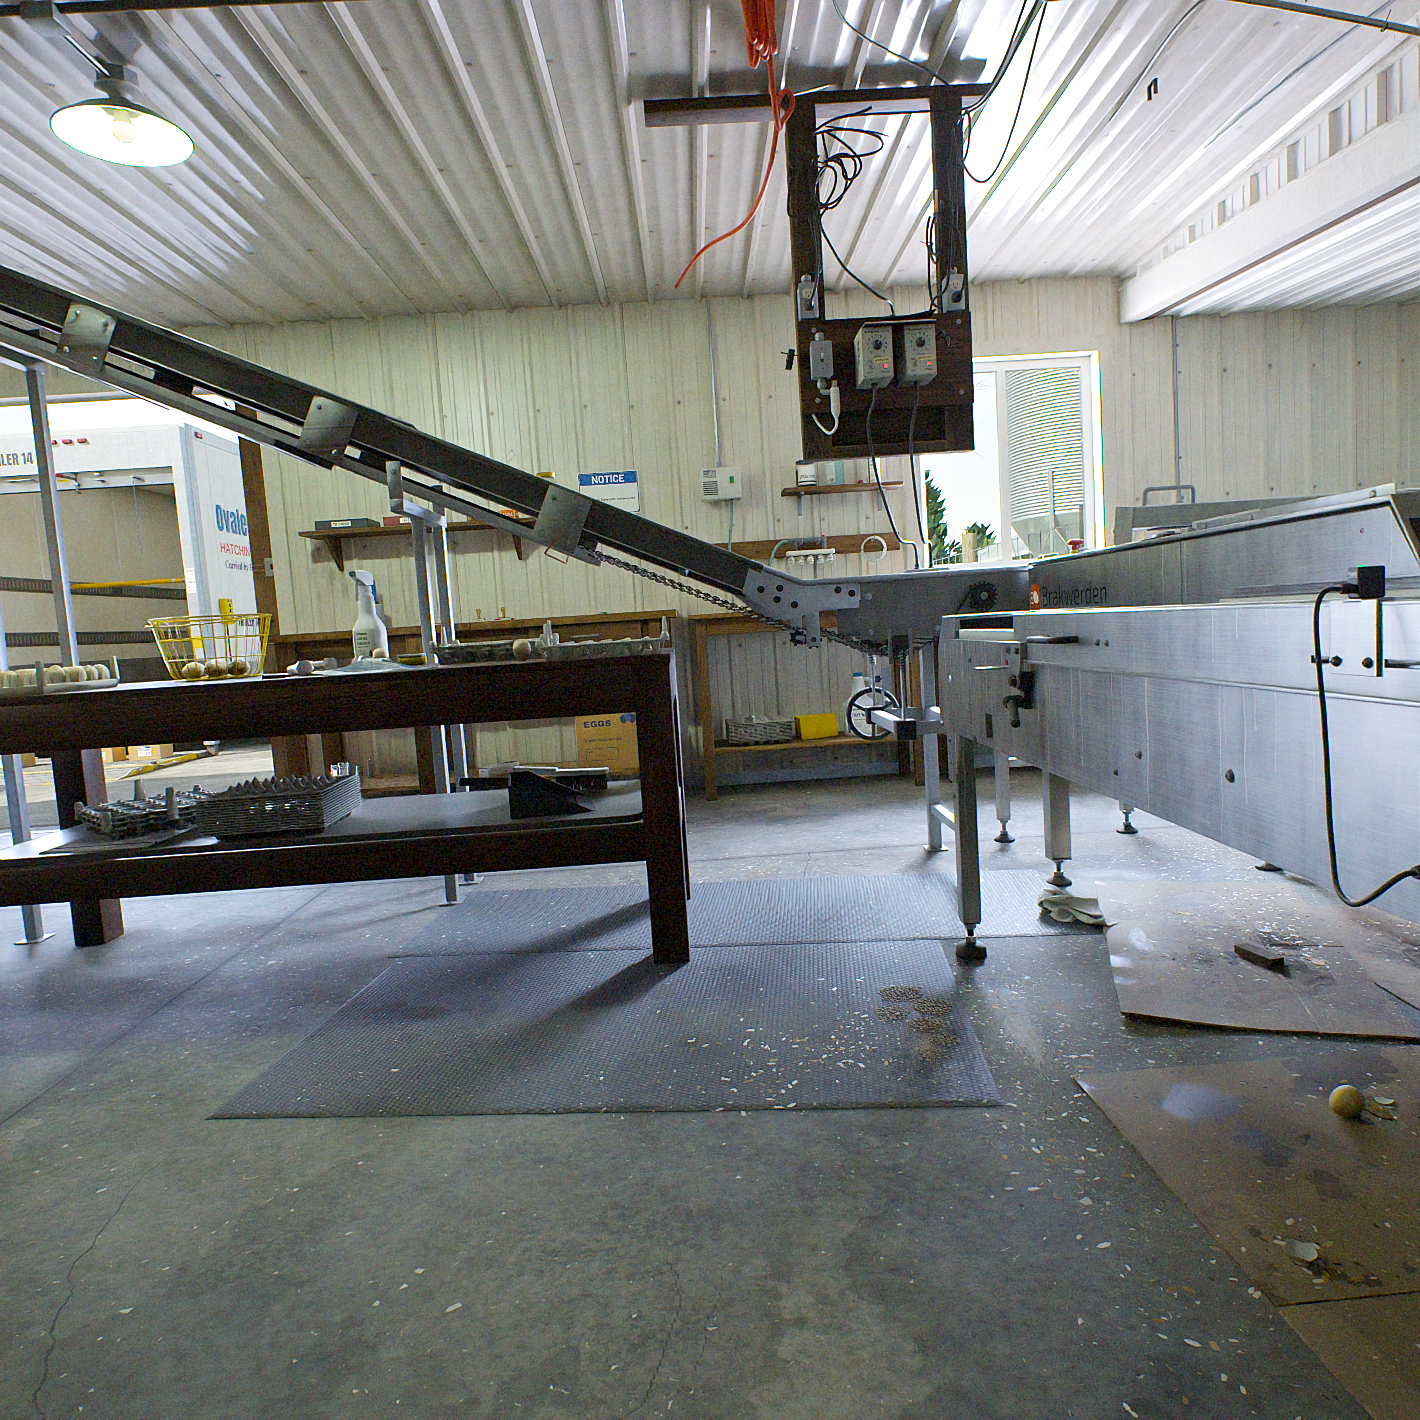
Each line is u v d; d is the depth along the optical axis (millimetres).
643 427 4795
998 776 3364
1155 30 2747
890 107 2964
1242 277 4133
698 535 4852
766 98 2910
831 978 2201
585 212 3695
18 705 2261
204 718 2278
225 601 8256
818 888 2937
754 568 2813
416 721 2294
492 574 4838
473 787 4914
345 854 2323
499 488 2771
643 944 2523
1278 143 3469
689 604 4881
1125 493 4900
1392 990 1940
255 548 4947
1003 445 4932
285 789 2418
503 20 2515
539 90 2823
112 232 3603
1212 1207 1294
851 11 2572
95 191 3265
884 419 3061
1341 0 2664
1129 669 1265
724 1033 1943
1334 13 2312
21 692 2279
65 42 2488
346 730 2291
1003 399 4911
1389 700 783
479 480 2767
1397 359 4865
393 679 2282
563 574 4849
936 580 2833
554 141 3117
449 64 2659
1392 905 822
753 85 2894
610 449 4798
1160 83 3034
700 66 2747
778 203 3726
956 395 2985
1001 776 3363
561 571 4843
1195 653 1095
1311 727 915
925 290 4778
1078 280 4782
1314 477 4923
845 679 4939
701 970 2306
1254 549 1675
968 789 2244
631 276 4395
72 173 3142
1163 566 2001
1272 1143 1433
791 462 4835
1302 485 4925
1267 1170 1368
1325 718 812
